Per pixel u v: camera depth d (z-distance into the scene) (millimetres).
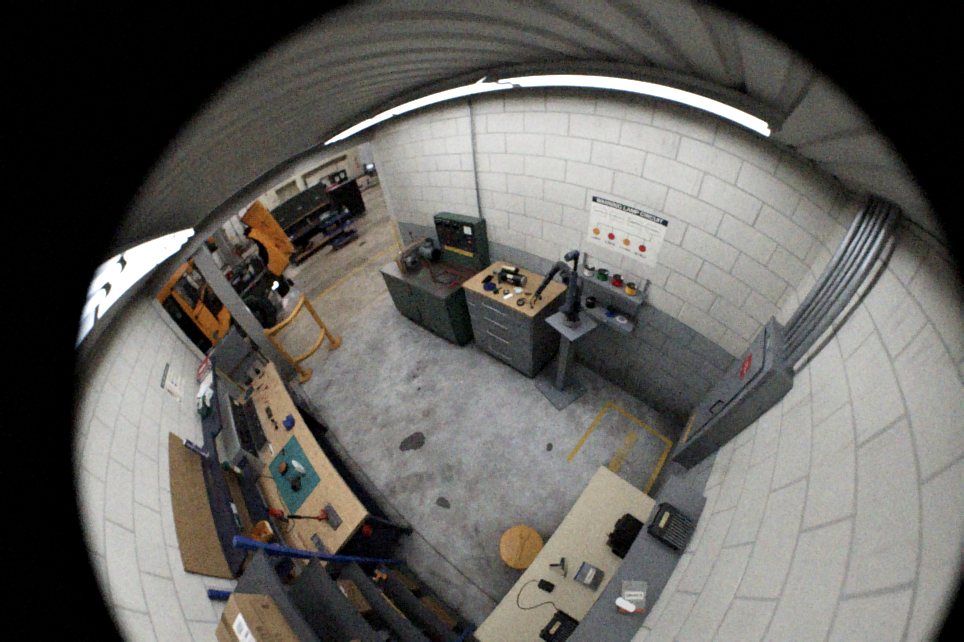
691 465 1797
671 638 725
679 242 1496
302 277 4912
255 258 3059
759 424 1077
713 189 1035
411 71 349
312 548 1464
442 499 2560
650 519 1215
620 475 2672
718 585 709
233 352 2220
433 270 2666
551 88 930
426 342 3511
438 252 2989
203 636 288
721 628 542
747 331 1612
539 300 2401
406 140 1799
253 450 1634
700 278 1597
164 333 881
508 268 2365
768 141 526
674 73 276
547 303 2381
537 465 2727
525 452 2790
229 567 726
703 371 2186
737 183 895
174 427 804
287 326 3963
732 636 476
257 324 2390
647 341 2397
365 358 3417
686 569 999
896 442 225
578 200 1696
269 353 2784
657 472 2678
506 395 3104
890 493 209
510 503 2552
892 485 209
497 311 2496
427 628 1586
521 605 1387
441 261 3044
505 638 1291
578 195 1658
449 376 3234
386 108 782
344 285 4415
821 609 263
